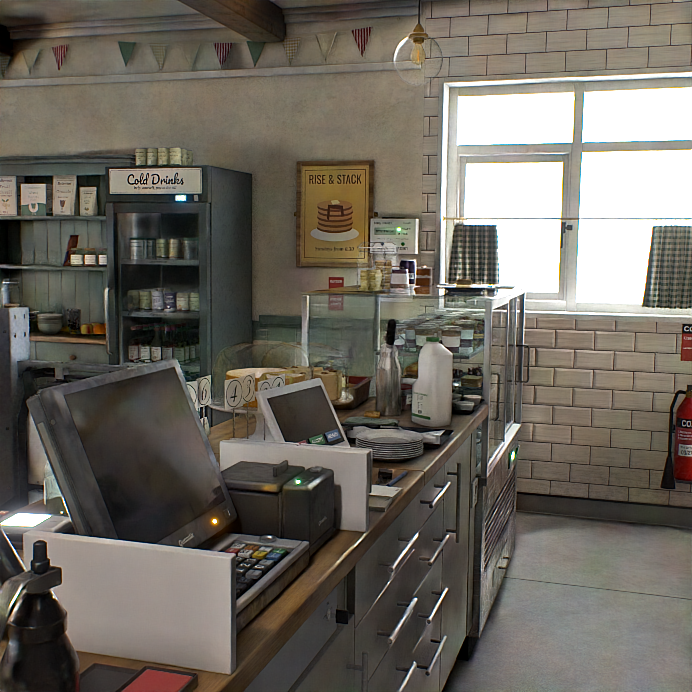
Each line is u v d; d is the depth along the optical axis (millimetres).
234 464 1709
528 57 4862
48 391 1238
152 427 1429
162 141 5530
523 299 4056
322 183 5248
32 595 936
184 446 1494
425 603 2475
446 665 2814
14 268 5693
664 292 4805
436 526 2576
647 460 4883
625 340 4856
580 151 4954
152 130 5542
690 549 4509
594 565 4264
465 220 5215
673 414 4824
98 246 5707
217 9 4529
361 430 2553
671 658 3314
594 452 4960
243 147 5381
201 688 1119
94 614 1203
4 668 929
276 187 5345
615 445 4924
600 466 4960
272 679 1360
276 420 1991
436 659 2444
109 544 1187
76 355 5351
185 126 5476
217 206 4917
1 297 5860
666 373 4814
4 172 5641
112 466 1299
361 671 1810
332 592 1624
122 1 5069
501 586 3986
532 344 5000
